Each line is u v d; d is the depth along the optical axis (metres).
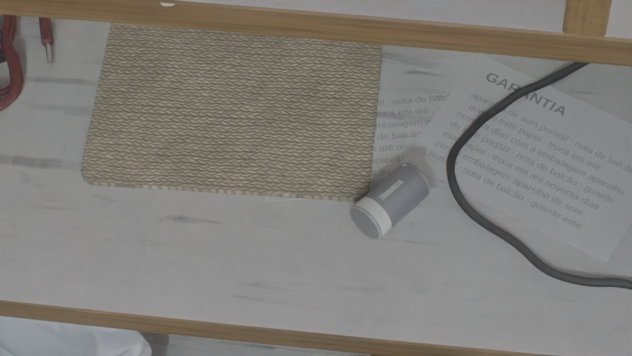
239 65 1.144
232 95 1.130
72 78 1.148
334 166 1.095
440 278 1.051
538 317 1.033
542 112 1.121
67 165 1.107
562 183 1.088
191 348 1.288
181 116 1.121
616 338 1.023
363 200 1.056
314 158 1.099
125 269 1.060
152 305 1.045
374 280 1.051
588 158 1.099
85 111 1.131
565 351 1.019
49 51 1.151
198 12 0.794
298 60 1.145
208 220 1.079
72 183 1.098
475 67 1.143
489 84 1.135
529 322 1.031
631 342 1.021
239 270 1.058
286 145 1.105
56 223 1.081
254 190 1.086
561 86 1.133
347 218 1.078
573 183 1.088
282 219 1.078
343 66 1.141
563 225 1.070
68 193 1.094
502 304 1.039
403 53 1.153
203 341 1.291
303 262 1.060
